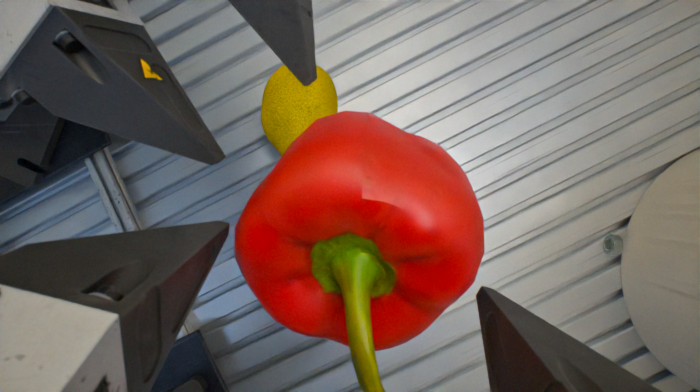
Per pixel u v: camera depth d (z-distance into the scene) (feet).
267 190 0.383
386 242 0.371
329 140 0.375
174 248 0.332
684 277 1.001
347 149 0.365
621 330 1.292
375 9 1.361
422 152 0.407
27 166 1.332
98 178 1.344
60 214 1.442
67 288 0.237
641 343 1.277
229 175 1.381
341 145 0.369
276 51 0.393
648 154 1.289
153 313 0.278
